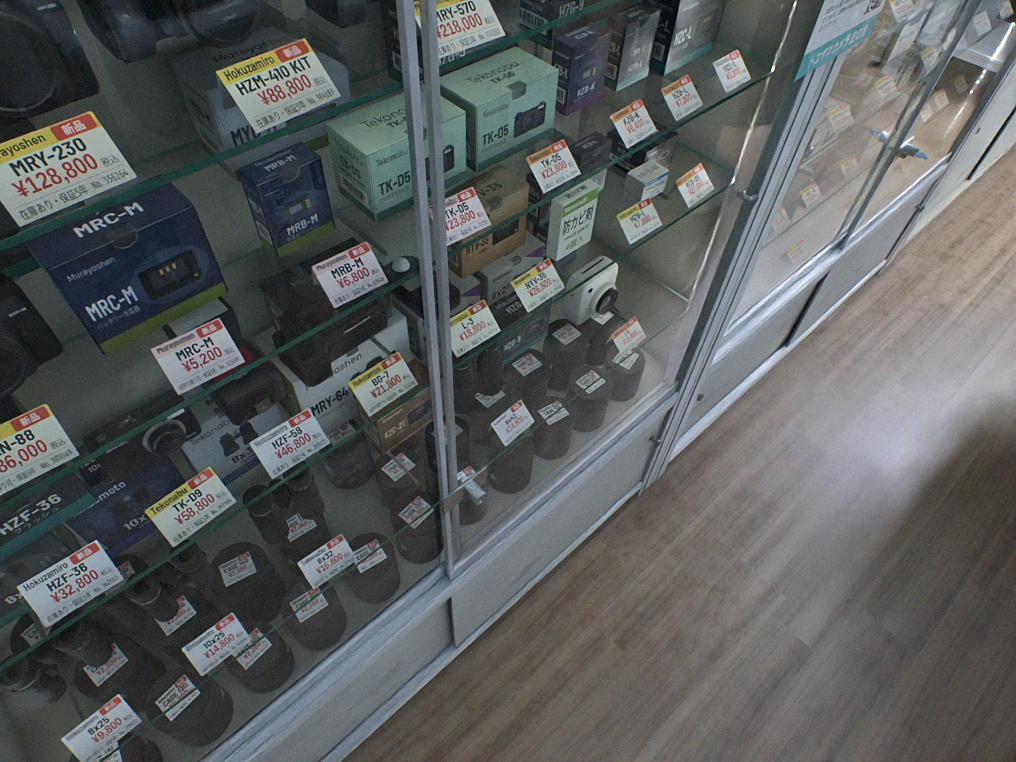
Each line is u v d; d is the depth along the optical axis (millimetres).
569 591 1723
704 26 947
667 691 1579
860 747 1517
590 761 1483
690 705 1562
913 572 1786
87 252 530
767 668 1619
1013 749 1524
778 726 1539
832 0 830
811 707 1567
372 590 1134
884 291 2471
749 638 1663
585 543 1807
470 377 1120
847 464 1992
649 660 1622
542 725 1525
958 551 1828
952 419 2111
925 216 2620
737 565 1782
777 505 1899
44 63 450
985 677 1622
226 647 913
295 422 753
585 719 1536
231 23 512
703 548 1809
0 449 509
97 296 557
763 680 1602
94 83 490
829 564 1792
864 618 1704
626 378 1418
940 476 1977
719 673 1608
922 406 2139
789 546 1821
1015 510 1914
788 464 1986
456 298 899
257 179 618
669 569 1769
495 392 1204
